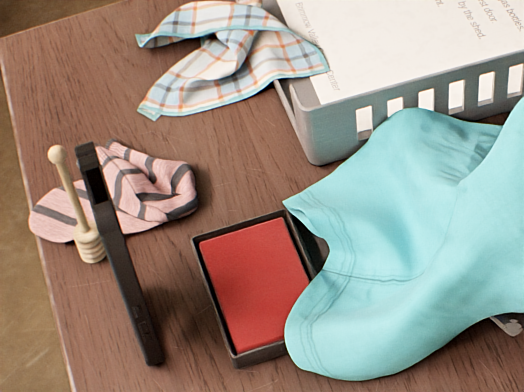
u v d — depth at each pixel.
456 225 0.710
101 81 0.942
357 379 0.759
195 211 0.854
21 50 0.970
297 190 0.864
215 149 0.891
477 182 0.705
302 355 0.756
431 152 0.822
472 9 0.974
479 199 0.701
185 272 0.821
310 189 0.857
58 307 0.806
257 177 0.872
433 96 0.860
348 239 0.808
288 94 0.919
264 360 0.773
